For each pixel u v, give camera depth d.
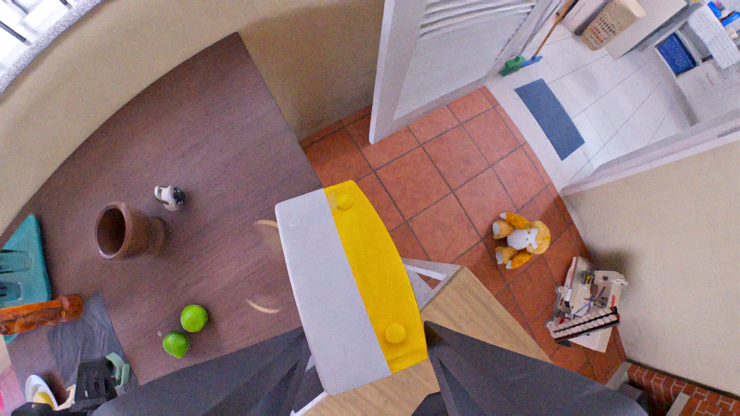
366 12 0.652
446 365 0.068
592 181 1.015
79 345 0.303
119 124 0.401
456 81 1.066
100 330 0.320
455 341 0.068
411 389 0.353
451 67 0.905
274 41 0.581
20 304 0.286
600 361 1.115
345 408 0.339
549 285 1.177
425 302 0.405
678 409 0.587
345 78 0.941
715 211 0.462
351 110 1.219
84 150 0.382
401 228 1.169
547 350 1.111
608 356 1.124
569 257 1.216
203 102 0.423
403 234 1.165
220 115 0.421
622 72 1.622
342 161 1.205
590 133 1.397
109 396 0.198
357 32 0.722
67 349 0.296
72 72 0.266
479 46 0.853
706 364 0.559
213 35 0.448
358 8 0.621
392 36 0.541
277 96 0.810
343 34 0.700
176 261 0.367
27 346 0.272
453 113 1.305
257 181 0.404
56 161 0.365
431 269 0.534
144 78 0.413
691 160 0.501
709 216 0.489
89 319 0.320
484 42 0.824
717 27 0.897
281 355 0.063
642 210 0.786
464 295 0.387
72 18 0.189
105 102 0.377
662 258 0.746
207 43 0.457
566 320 1.050
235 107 0.426
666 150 0.606
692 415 0.507
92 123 0.387
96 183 0.373
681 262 0.651
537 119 1.354
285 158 0.415
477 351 0.058
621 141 1.430
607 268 1.118
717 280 0.495
